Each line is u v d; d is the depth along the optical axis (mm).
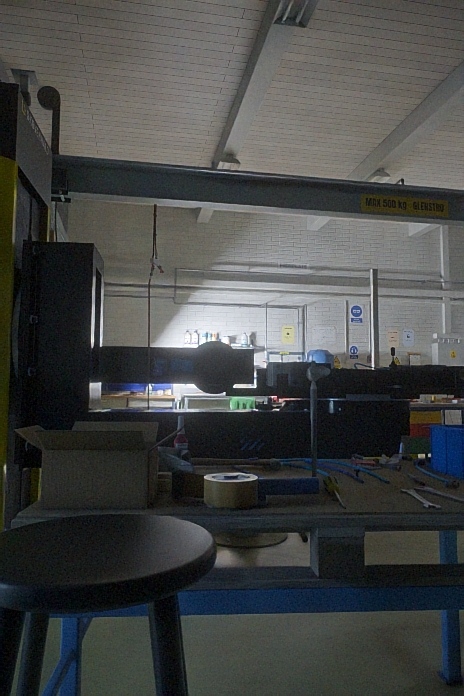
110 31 4373
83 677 1687
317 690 1620
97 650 1862
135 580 565
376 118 5750
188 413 2407
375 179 6828
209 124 5897
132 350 5251
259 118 5762
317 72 4923
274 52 4270
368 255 9169
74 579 562
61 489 976
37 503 1024
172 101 5430
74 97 5364
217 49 4598
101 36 4435
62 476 978
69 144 6394
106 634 1984
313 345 8835
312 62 4774
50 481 977
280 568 988
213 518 932
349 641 1938
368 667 1756
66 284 2410
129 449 984
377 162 6380
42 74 4975
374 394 2424
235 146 5921
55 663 1773
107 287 8184
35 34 4414
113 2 4045
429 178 7367
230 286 8507
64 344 2386
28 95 3817
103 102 5455
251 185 4561
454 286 9447
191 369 5418
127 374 5223
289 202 4616
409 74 4948
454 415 9234
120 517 837
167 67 4858
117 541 714
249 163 6907
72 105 5515
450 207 4926
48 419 2340
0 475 2175
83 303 2411
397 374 2466
